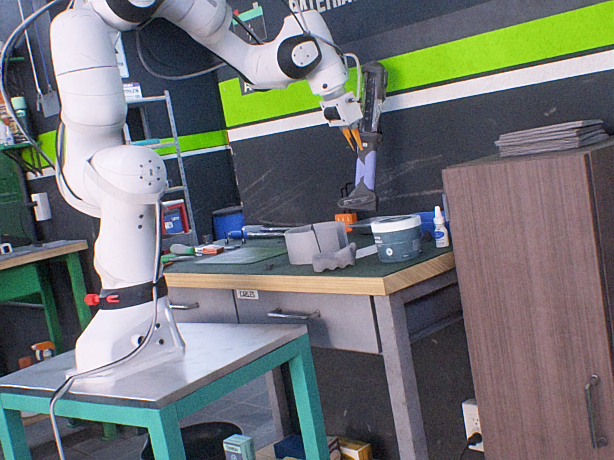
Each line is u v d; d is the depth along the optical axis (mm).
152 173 1298
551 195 1249
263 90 1706
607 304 1239
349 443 2094
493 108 1661
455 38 1692
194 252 2043
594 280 1226
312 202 2141
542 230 1274
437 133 1783
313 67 1628
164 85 6827
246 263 1717
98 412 1232
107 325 1330
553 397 1329
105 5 1324
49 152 3254
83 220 3163
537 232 1282
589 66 1488
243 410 3317
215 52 1617
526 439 1390
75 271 3153
